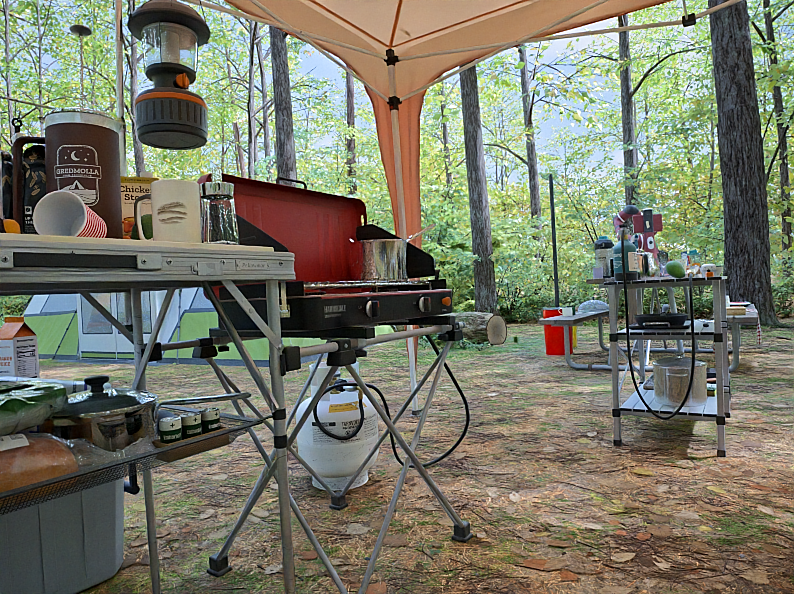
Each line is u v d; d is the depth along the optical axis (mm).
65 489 674
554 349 5243
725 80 6878
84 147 881
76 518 1248
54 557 1200
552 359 4979
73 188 873
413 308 1335
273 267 893
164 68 1227
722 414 2004
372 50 2846
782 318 7870
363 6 2523
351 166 20645
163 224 867
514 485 1856
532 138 22589
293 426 2882
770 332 6194
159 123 1201
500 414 2930
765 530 1390
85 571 1264
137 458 727
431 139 27415
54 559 1200
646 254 2297
